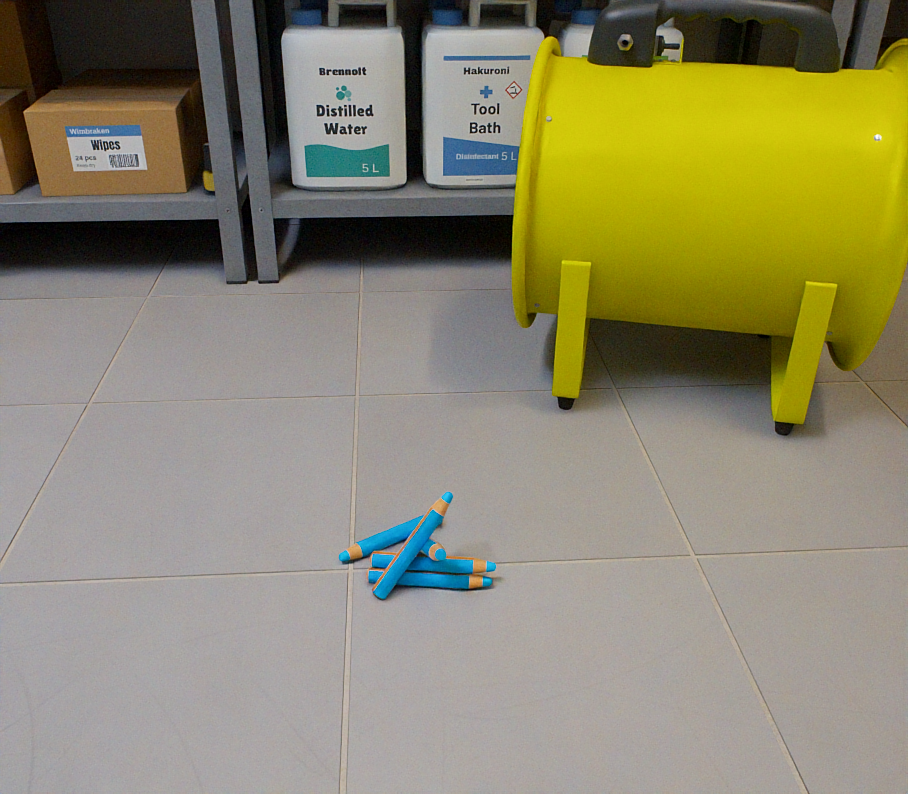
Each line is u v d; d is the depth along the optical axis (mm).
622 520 915
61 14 1645
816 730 689
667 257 970
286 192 1412
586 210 965
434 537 889
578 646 763
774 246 938
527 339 1278
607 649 761
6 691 716
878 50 1331
